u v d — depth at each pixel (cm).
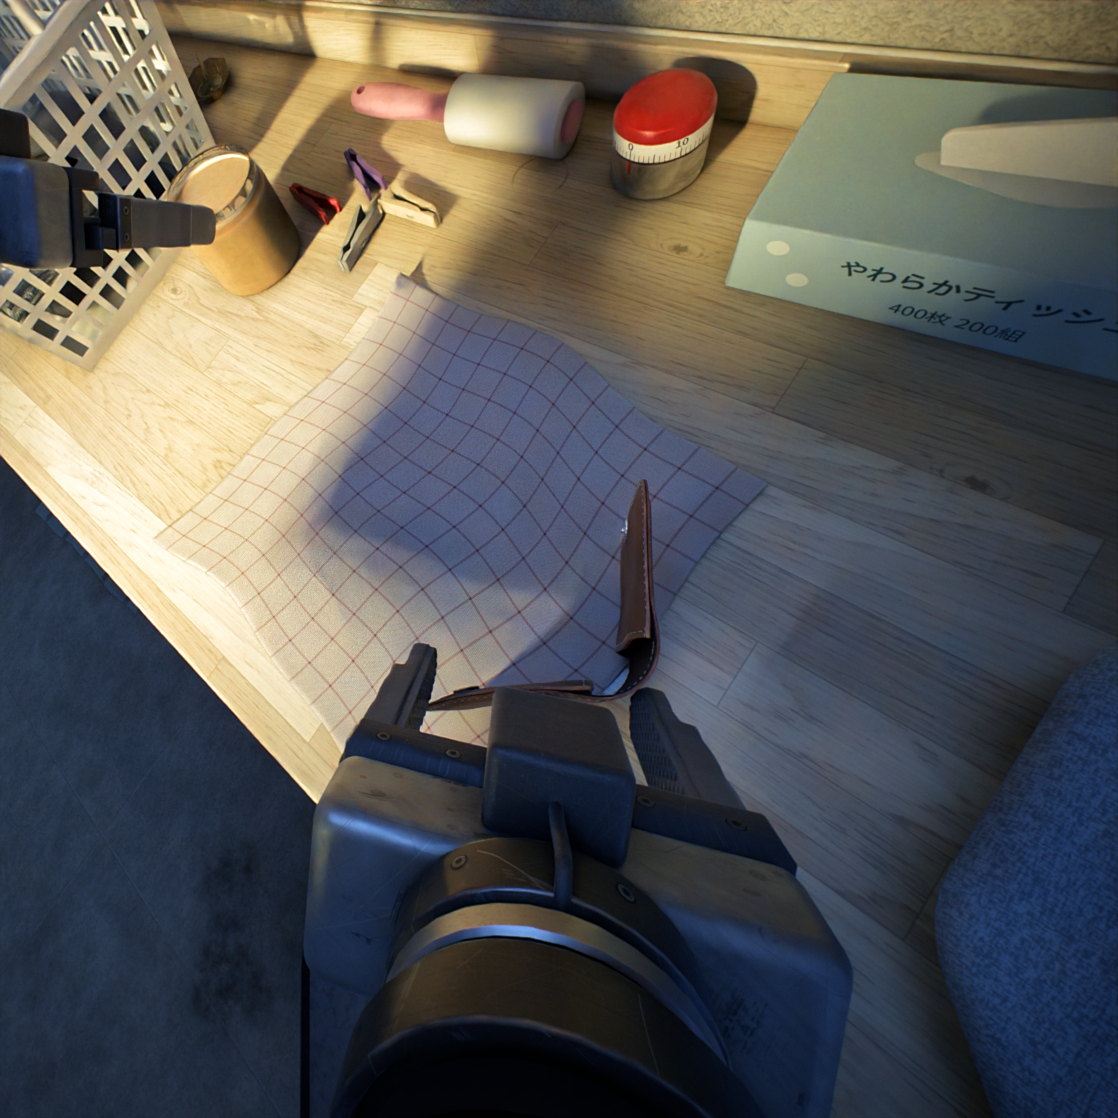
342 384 47.5
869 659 29.3
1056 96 29.9
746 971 11.3
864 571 30.6
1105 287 26.3
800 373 35.2
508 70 51.3
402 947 11.7
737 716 30.4
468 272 47.1
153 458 52.8
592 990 8.7
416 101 51.7
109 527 51.7
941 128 31.4
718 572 33.1
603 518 36.2
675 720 22.2
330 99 61.9
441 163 52.5
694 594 33.1
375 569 40.8
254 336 53.5
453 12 51.4
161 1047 112.5
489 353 43.4
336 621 40.5
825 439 33.4
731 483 34.3
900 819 26.8
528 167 48.6
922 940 25.3
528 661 34.9
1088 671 21.1
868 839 27.0
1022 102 30.4
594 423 38.6
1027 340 30.3
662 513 35.1
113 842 131.4
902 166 31.5
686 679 31.8
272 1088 103.4
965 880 20.3
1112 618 26.6
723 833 14.3
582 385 39.9
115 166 60.7
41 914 131.7
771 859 13.5
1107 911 18.5
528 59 49.2
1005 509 29.4
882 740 28.0
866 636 29.6
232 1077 106.3
